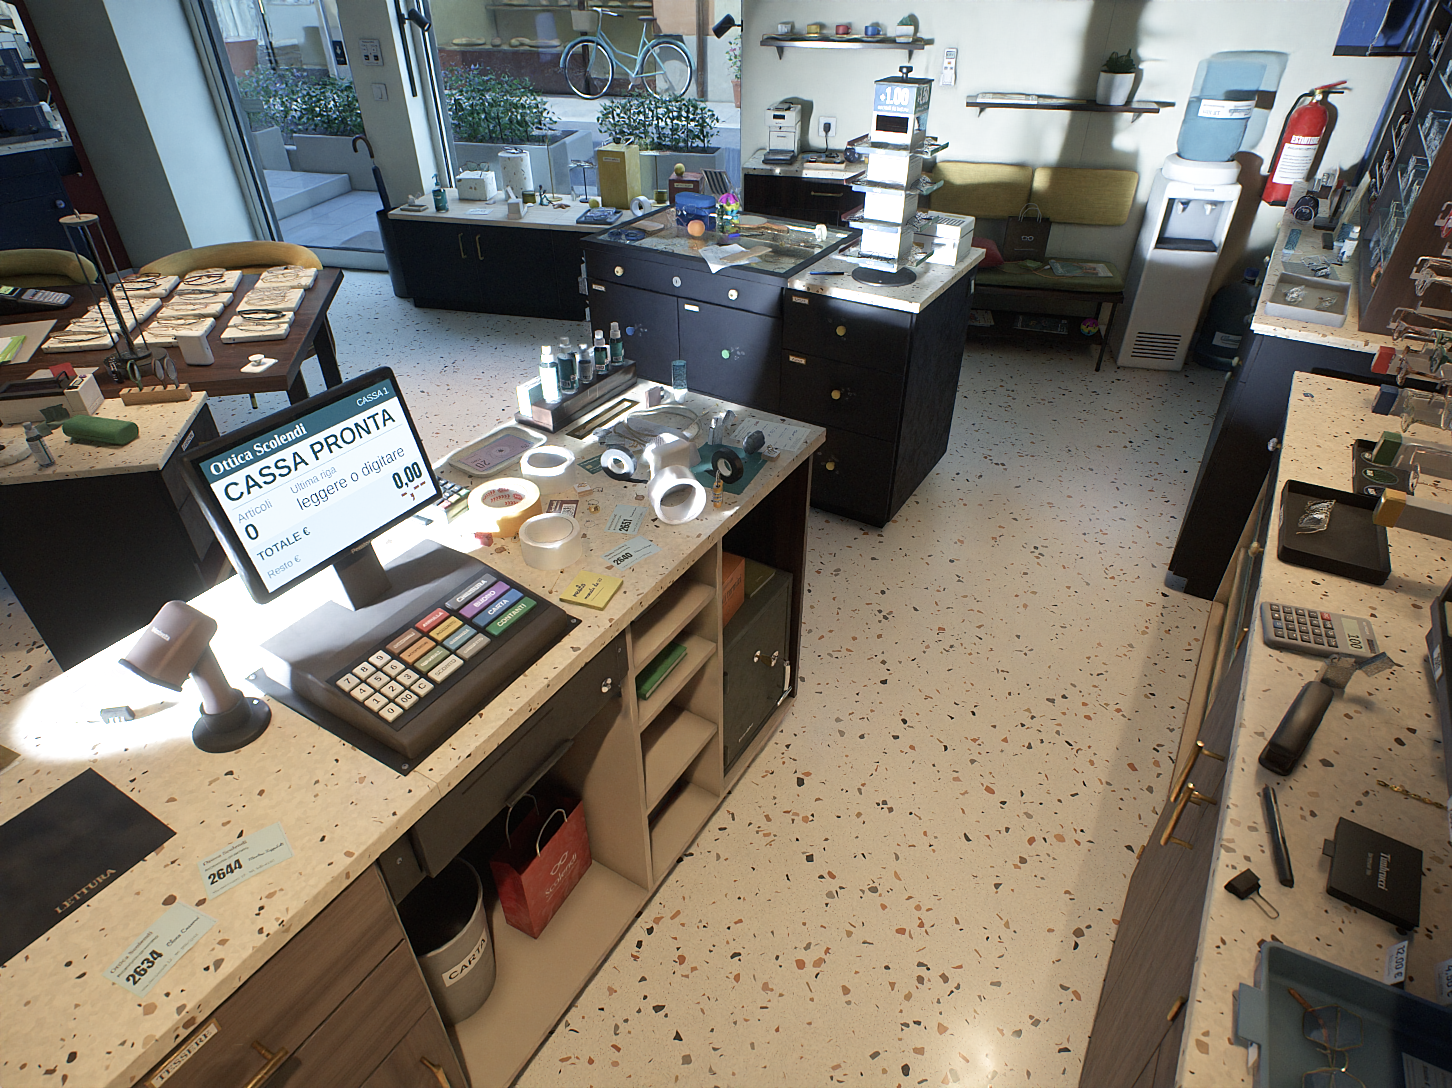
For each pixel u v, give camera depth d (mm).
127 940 892
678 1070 1643
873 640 2648
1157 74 3862
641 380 2021
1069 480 3428
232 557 1048
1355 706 1164
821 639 2651
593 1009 1736
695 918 1897
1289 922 909
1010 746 2301
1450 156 1995
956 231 2777
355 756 1093
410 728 1083
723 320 2962
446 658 1174
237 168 5365
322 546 1134
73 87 4718
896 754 2278
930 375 2935
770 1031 1701
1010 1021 1717
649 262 3001
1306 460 1873
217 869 959
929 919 1895
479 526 1491
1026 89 4009
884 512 3019
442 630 1203
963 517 3209
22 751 1100
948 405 3271
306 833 999
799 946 1845
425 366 4337
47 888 940
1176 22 3740
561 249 4566
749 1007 1739
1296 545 1605
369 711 1091
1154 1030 1050
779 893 1947
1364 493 1720
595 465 1692
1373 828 1005
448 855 1128
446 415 3893
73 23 4508
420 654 1166
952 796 2167
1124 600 2808
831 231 3228
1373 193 3364
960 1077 1633
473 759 1108
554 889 1747
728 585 1845
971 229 2877
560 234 4519
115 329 2681
